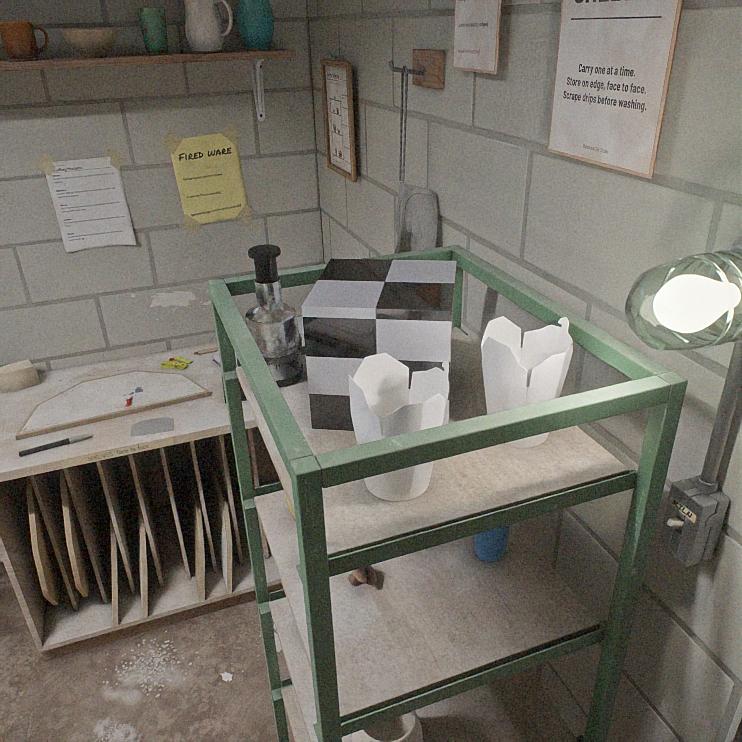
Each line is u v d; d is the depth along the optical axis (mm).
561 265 1070
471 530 763
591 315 1020
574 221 1017
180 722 1922
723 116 735
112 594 2106
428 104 1406
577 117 926
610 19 833
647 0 772
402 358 873
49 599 2054
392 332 857
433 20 1316
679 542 861
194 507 2289
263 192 2262
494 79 1150
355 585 1053
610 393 725
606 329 993
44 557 2003
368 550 719
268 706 1959
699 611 919
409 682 896
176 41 1976
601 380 1027
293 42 2091
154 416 1978
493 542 1062
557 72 949
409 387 892
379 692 884
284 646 1290
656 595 1003
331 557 727
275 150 2215
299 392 1042
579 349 1068
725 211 754
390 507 790
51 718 1944
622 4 809
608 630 951
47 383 2182
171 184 2148
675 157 809
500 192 1201
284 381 1054
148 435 1887
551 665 1365
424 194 1419
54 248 2107
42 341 2220
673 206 827
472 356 1136
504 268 1241
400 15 1456
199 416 1971
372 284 921
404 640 957
